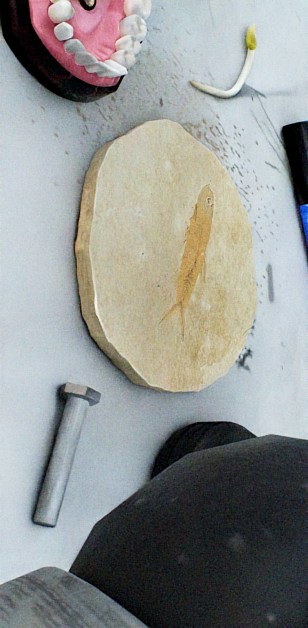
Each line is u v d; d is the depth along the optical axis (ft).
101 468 0.967
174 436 1.055
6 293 0.878
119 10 0.995
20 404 0.878
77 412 0.901
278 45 1.425
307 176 1.391
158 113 1.124
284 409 1.317
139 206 1.025
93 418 0.965
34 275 0.913
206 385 1.101
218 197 1.170
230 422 1.080
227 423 1.060
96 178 0.971
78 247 0.960
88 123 1.010
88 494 0.945
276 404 1.299
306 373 1.387
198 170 1.137
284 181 1.393
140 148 1.038
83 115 1.002
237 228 1.202
